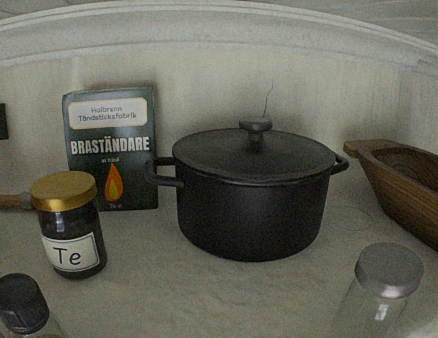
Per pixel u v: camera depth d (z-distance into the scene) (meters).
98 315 0.229
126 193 0.414
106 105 0.369
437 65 0.766
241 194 0.288
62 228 0.246
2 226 0.345
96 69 0.424
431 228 0.291
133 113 0.381
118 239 0.353
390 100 0.561
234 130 0.424
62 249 0.248
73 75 0.420
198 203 0.317
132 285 0.275
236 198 0.291
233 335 0.219
